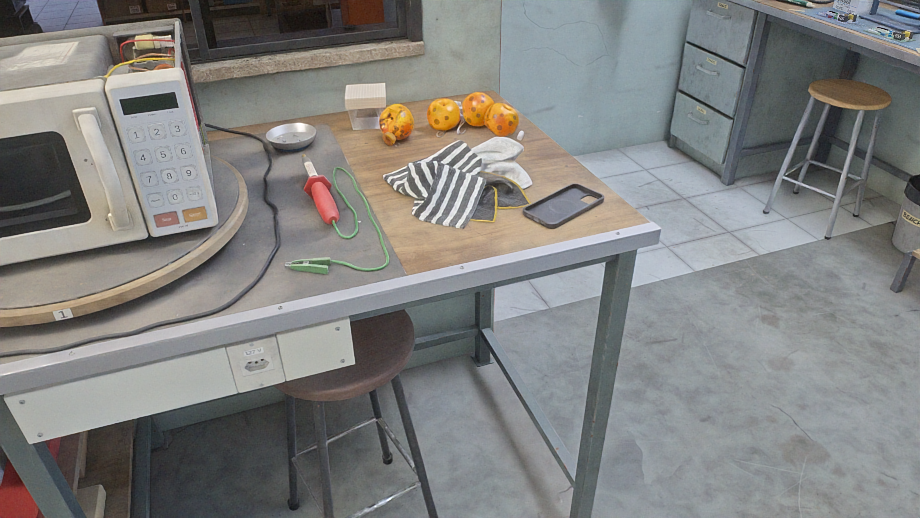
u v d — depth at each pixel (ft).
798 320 7.639
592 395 4.575
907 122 9.490
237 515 5.571
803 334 7.432
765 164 10.658
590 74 10.595
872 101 8.271
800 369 6.964
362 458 6.069
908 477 5.790
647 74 10.980
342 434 5.413
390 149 4.673
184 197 3.254
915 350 7.178
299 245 3.621
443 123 4.828
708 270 8.496
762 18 8.995
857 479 5.788
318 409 4.180
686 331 7.504
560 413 6.502
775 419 6.392
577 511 5.270
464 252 3.571
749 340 7.361
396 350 4.216
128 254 3.290
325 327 3.325
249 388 3.358
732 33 9.534
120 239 3.251
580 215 3.885
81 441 4.273
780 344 7.298
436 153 4.213
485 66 5.518
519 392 6.078
